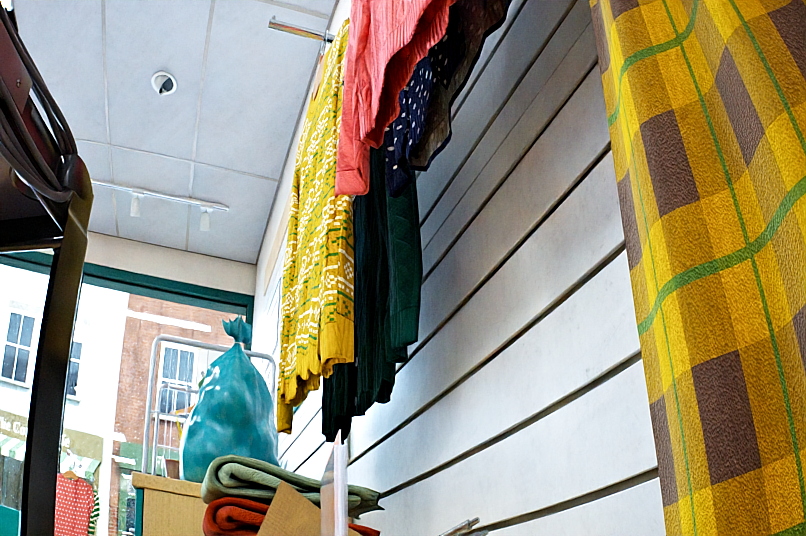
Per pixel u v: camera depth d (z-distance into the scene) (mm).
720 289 147
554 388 638
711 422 138
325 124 1072
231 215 3741
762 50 132
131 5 2264
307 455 1815
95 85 2634
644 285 185
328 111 1025
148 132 2995
